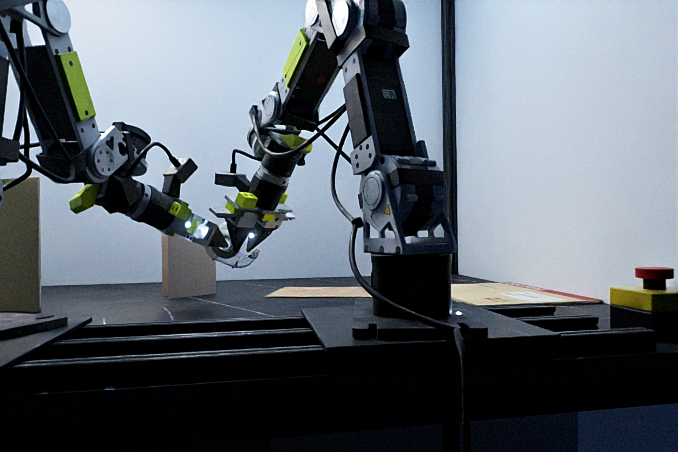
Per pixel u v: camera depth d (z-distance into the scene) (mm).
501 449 1540
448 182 1415
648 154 737
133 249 1291
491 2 1205
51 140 671
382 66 614
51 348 490
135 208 771
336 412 460
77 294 1065
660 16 712
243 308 836
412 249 521
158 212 781
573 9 902
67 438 415
